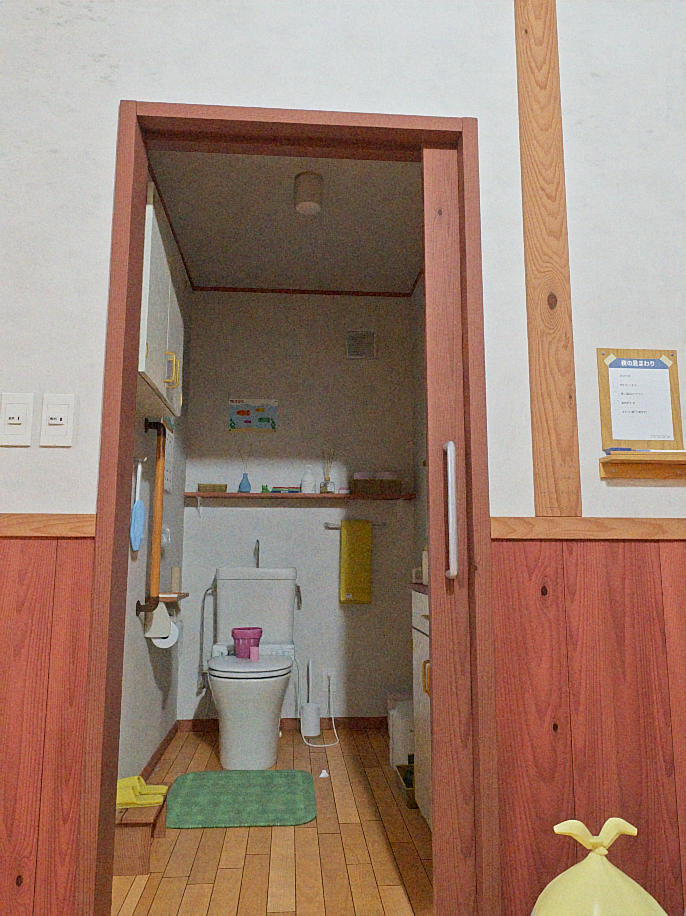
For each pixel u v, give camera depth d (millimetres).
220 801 2418
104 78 1622
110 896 1461
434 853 1465
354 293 3810
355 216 2970
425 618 2004
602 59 1732
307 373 3731
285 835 2153
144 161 1694
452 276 1659
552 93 1693
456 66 1698
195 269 3529
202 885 1827
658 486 1571
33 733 1384
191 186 2731
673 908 1426
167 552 3091
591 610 1508
